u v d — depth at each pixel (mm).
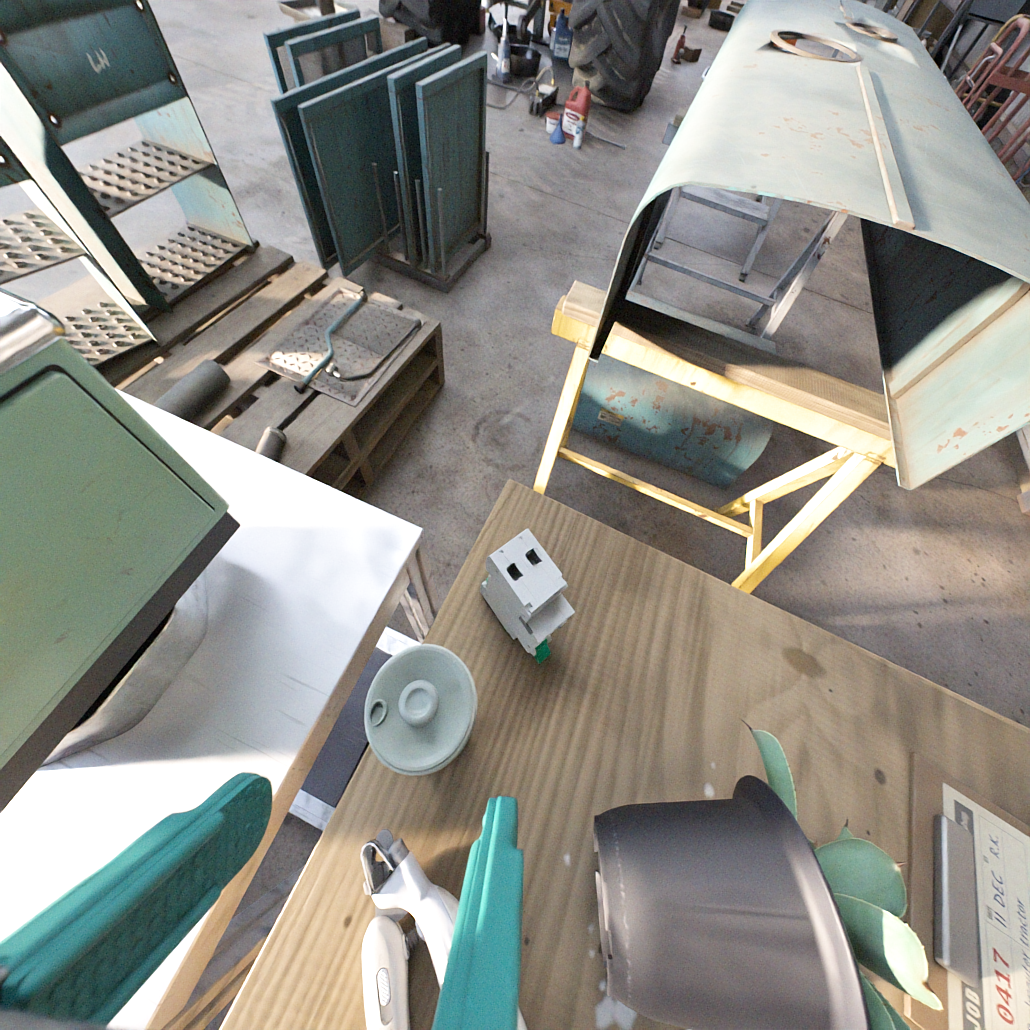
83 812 270
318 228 1689
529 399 1649
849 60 813
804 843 183
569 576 353
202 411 1084
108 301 1208
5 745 210
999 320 619
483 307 1914
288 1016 212
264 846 303
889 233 1025
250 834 138
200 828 116
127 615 255
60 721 241
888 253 994
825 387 771
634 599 350
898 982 159
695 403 1347
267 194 2184
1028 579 1487
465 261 2006
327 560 375
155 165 1179
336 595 360
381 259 1953
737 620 351
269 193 2192
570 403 975
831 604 1342
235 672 321
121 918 93
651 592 355
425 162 1529
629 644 330
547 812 268
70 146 2195
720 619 350
